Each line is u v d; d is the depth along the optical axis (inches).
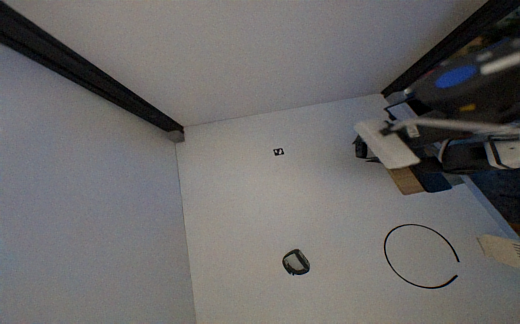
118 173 10.40
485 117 5.93
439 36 12.98
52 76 8.49
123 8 7.36
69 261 6.77
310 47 11.58
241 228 15.29
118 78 11.04
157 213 12.59
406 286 13.27
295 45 11.16
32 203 6.29
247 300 13.22
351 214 15.48
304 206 15.88
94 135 9.67
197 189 16.84
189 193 16.70
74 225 7.33
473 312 12.54
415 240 14.50
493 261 13.74
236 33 9.52
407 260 13.95
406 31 11.82
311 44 11.34
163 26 8.41
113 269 8.29
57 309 6.02
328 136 18.76
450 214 15.23
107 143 10.34
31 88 7.45
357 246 14.45
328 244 14.58
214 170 17.58
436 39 13.25
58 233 6.72
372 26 10.84
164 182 14.71
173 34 8.89
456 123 4.45
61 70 8.60
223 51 10.54
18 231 5.73
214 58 10.94
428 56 14.67
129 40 8.76
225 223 15.50
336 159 17.65
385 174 16.86
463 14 11.31
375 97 20.70
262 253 14.46
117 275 8.38
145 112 13.70
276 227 15.24
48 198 6.78
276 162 17.72
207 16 8.34
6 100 6.52
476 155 11.21
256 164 17.70
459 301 12.81
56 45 7.96
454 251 13.98
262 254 14.43
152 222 11.81
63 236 6.84
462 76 4.90
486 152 10.68
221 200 16.34
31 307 5.47
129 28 8.20
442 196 15.87
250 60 11.70
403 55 14.45
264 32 9.79
